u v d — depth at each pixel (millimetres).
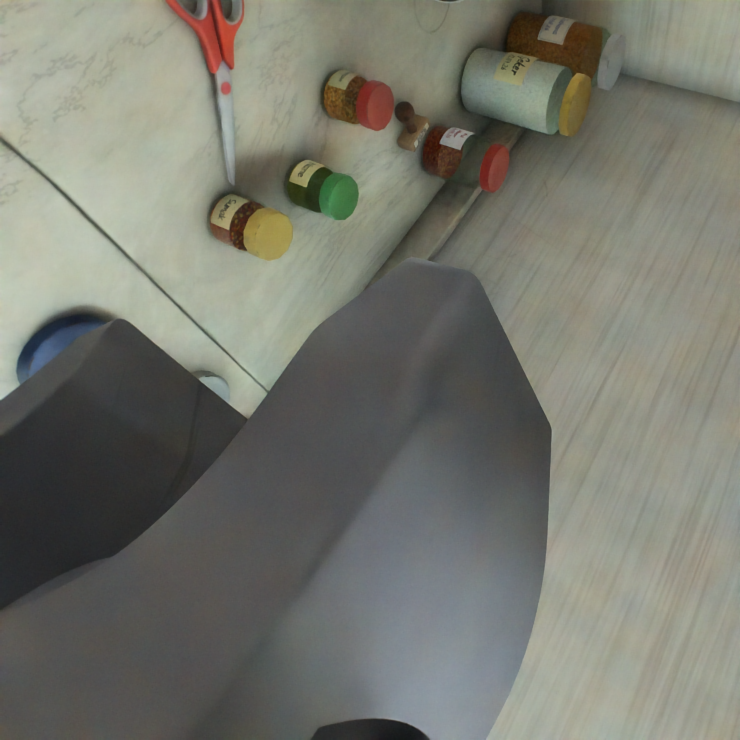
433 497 82
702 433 720
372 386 80
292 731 67
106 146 445
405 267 106
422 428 78
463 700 101
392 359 84
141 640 62
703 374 761
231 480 73
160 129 481
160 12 444
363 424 75
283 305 713
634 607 628
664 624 617
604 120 1029
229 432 160
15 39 381
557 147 1006
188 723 55
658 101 1042
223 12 478
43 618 68
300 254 705
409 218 901
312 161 639
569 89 819
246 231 543
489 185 841
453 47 830
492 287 866
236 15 493
